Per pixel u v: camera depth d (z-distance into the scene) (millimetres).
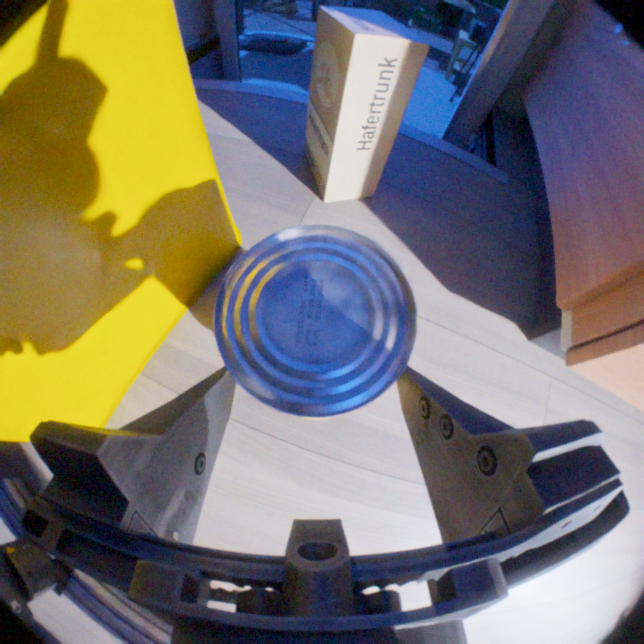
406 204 327
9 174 59
